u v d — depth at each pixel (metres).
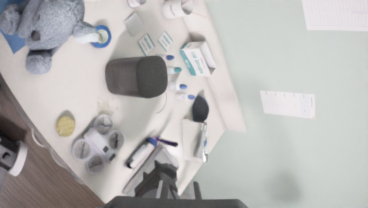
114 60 0.582
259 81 0.825
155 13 0.702
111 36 0.573
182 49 0.790
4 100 1.027
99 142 0.553
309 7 0.557
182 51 0.792
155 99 0.736
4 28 0.345
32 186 1.168
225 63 0.843
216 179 1.523
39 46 0.407
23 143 1.039
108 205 0.154
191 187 0.212
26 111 0.434
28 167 1.154
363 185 0.820
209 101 0.960
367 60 0.540
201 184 1.719
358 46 0.535
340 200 0.969
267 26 0.672
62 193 1.339
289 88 0.769
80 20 0.354
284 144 0.955
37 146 1.209
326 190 0.984
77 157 0.543
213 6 0.729
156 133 0.751
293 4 0.581
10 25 0.345
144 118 0.708
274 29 0.665
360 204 0.900
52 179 1.286
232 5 0.691
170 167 0.529
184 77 0.832
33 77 0.442
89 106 0.564
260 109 0.908
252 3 0.650
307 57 0.659
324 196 1.020
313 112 0.767
